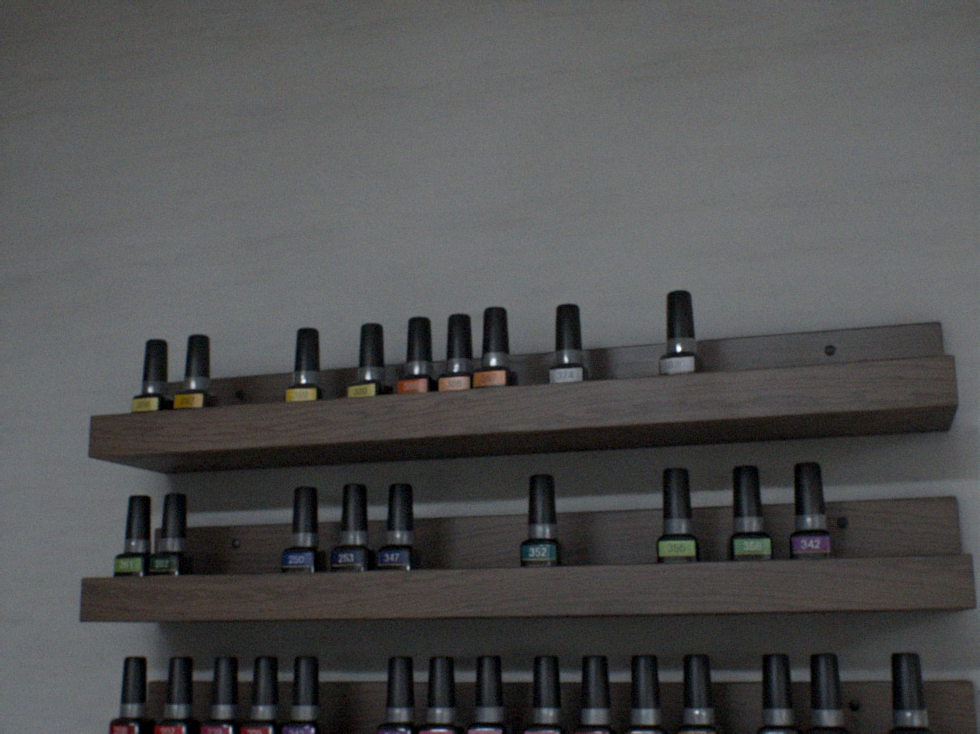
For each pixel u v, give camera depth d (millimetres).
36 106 1057
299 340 858
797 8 869
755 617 795
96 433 855
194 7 1027
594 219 883
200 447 828
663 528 751
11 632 960
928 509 765
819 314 822
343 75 970
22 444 991
